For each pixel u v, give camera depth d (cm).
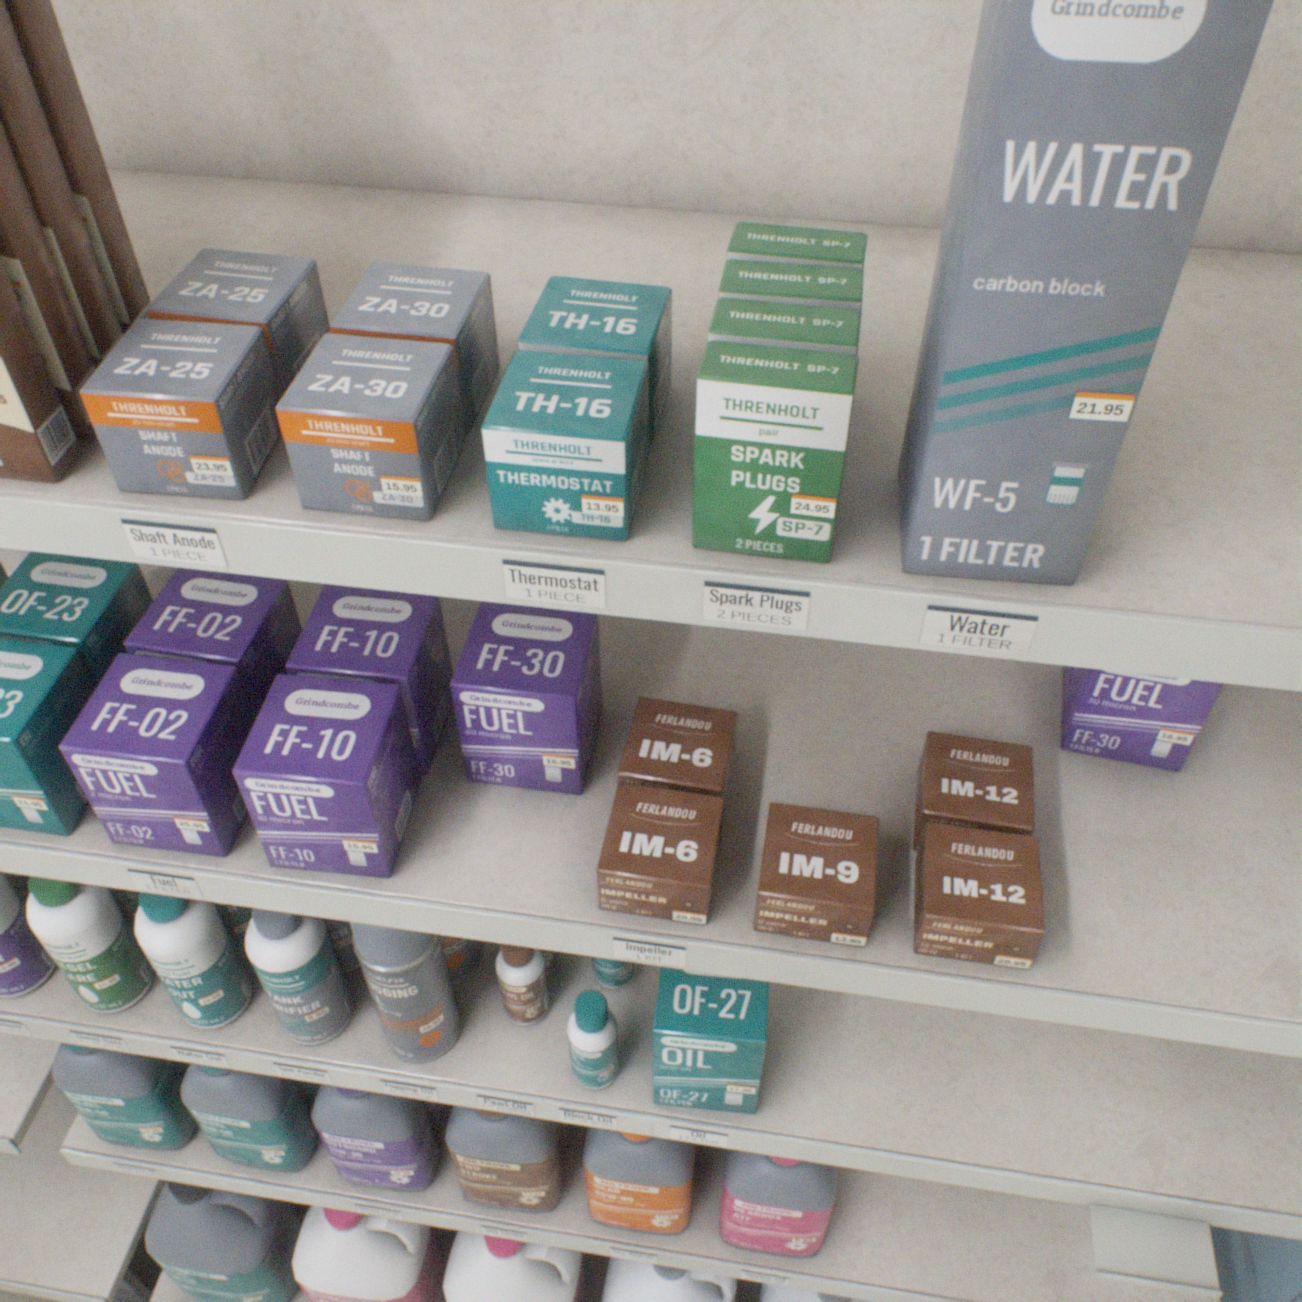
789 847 76.6
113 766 75.6
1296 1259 113.7
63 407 59.5
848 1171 125.8
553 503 54.5
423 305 59.1
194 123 80.2
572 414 52.6
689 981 91.9
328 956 96.0
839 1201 123.7
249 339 57.0
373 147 79.4
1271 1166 94.6
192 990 97.7
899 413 62.7
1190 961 76.0
